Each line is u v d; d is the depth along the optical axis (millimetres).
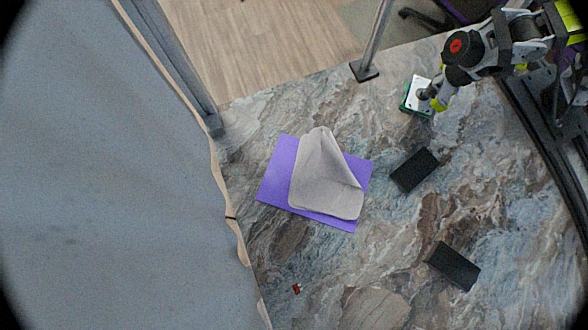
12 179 111
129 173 255
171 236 283
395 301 555
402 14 1707
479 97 688
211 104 606
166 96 442
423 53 727
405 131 662
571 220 592
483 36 447
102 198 180
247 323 439
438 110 558
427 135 658
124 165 249
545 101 619
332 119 673
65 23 213
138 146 278
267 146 655
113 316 145
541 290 549
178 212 318
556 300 540
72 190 152
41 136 150
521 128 662
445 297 554
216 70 1648
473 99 686
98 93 227
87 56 238
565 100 561
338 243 590
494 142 652
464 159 640
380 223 601
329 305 555
